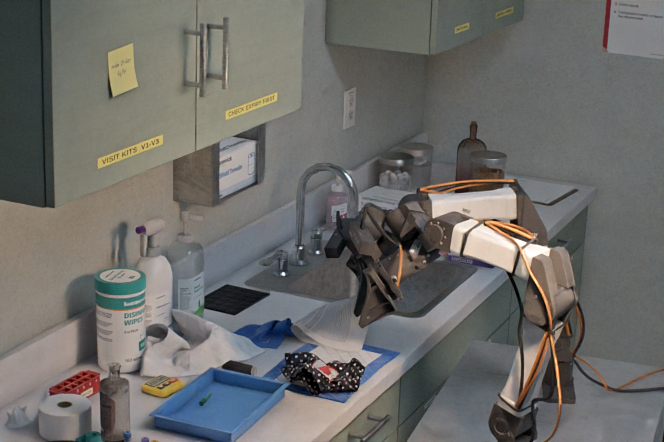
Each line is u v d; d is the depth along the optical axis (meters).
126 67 2.305
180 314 2.966
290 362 2.847
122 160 2.344
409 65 4.395
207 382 2.774
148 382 2.745
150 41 2.363
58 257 2.787
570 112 4.364
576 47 4.299
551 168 4.441
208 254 3.315
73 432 2.509
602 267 4.454
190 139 2.545
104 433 2.507
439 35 3.658
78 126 2.208
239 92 2.689
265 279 3.409
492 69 4.440
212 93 2.592
